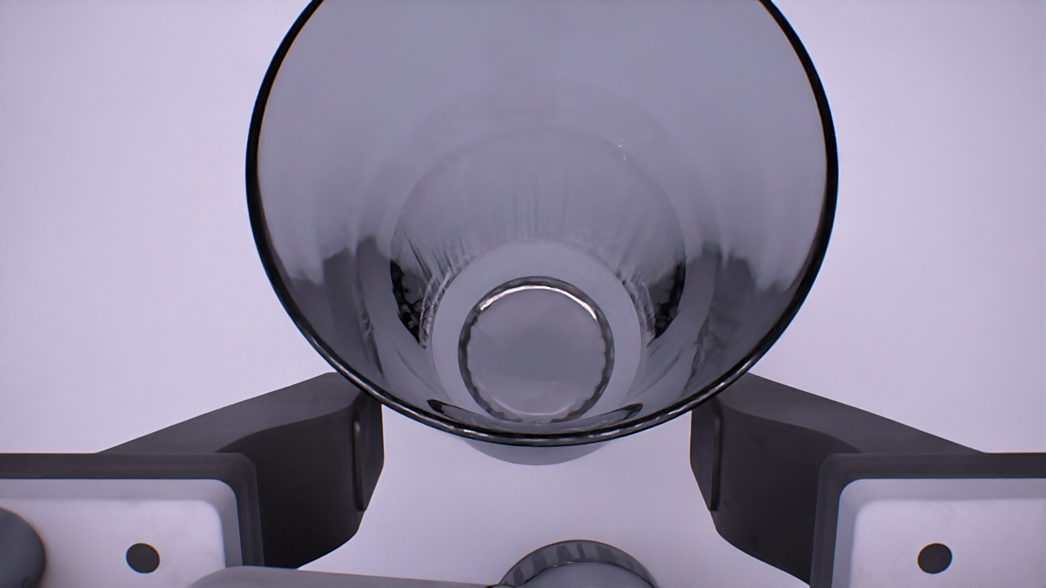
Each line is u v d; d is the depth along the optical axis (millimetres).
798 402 130
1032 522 73
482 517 288
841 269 303
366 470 137
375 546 286
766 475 124
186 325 293
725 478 131
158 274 295
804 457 119
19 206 296
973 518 73
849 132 310
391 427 291
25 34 304
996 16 317
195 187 299
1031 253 306
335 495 129
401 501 288
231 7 308
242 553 80
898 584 75
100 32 305
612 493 291
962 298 303
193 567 75
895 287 303
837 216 306
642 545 289
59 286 293
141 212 297
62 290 293
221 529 74
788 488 122
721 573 289
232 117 303
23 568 72
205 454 83
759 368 298
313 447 125
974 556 74
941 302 303
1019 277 305
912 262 304
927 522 73
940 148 310
